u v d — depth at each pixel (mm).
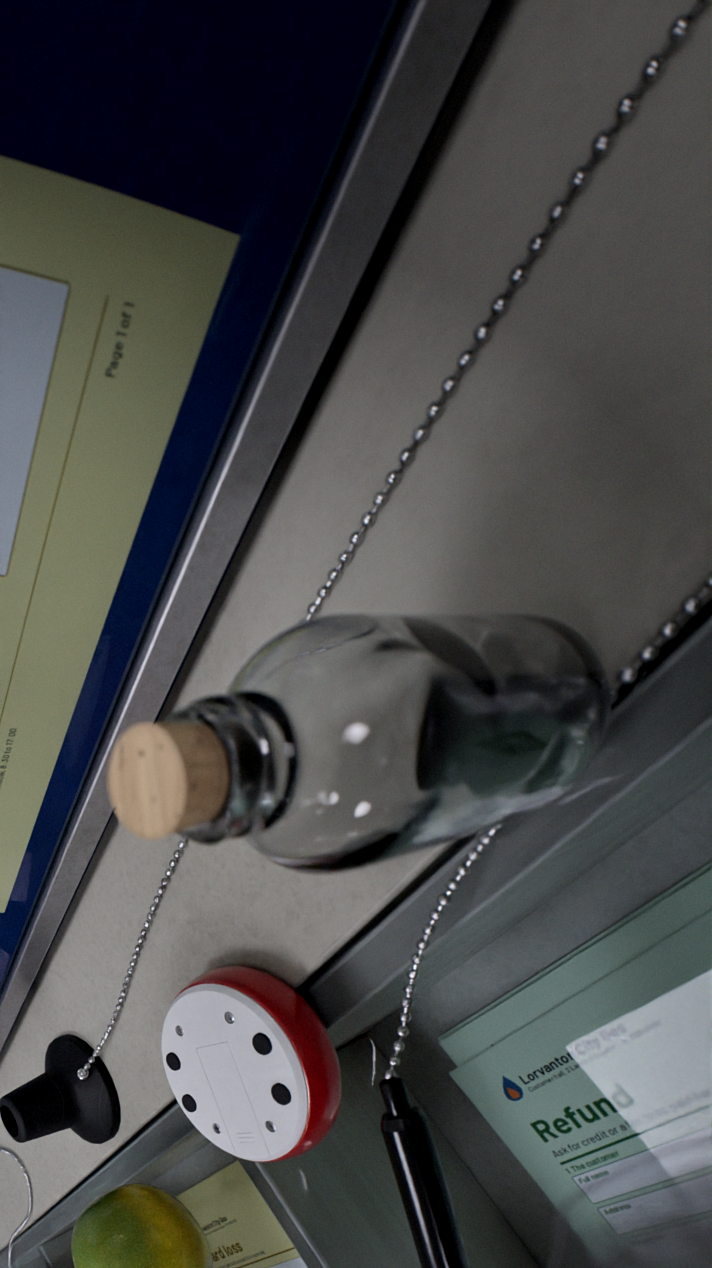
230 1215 438
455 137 94
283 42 85
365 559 136
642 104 75
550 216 87
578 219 86
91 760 214
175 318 116
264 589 159
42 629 172
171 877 228
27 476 138
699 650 102
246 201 102
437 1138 281
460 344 106
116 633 177
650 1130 205
